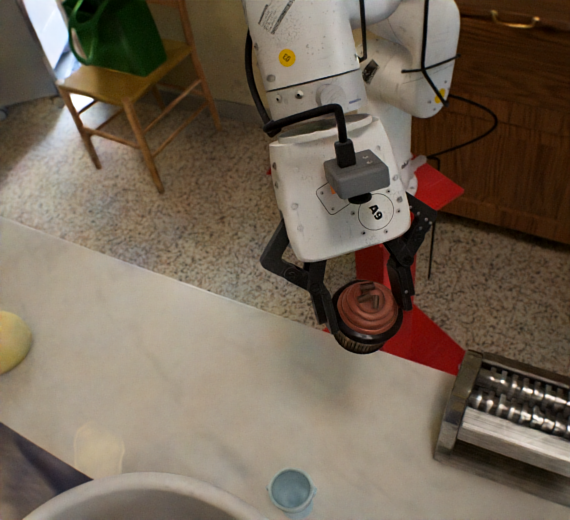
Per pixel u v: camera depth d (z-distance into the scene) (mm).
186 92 2235
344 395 774
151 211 2245
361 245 457
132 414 798
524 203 1675
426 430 724
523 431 584
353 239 453
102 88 2047
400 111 962
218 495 431
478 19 1316
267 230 2089
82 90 2066
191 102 2600
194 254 2063
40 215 2334
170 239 2129
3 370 855
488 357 648
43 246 1051
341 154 378
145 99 2734
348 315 490
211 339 864
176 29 2309
